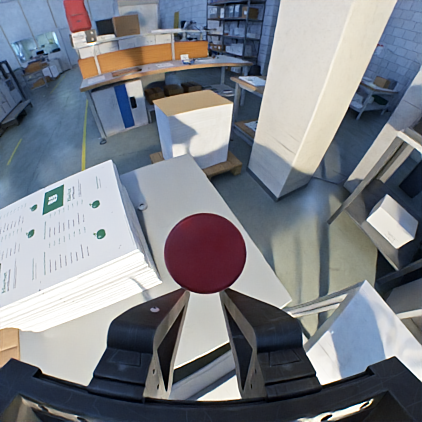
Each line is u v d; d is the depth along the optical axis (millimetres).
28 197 260
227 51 4060
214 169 1565
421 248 1114
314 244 1278
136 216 425
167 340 86
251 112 2654
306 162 1267
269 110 1163
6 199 1484
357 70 737
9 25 4237
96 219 237
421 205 1573
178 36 5821
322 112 892
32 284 171
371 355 269
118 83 1801
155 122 2378
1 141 2397
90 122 2495
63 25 5432
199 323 292
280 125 1137
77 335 257
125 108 1995
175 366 244
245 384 61
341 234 1331
